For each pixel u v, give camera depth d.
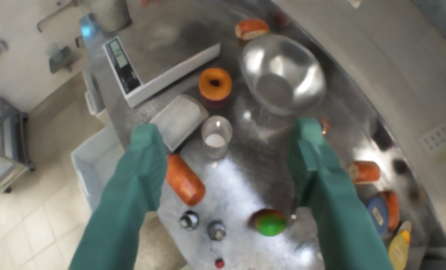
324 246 0.056
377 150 0.534
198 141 0.522
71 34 1.288
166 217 0.443
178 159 0.451
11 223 1.011
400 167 0.464
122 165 0.087
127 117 0.532
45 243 1.023
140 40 0.550
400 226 0.441
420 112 0.356
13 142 1.054
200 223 0.444
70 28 1.242
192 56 0.549
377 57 0.416
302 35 0.601
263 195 0.480
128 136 0.511
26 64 1.114
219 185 0.483
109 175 0.811
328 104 0.602
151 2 0.744
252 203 0.471
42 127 1.379
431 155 0.357
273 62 0.609
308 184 0.078
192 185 0.426
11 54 0.948
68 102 1.492
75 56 1.471
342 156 0.534
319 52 0.578
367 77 0.478
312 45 0.588
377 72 0.438
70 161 1.299
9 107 1.191
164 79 0.536
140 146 0.098
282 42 0.560
